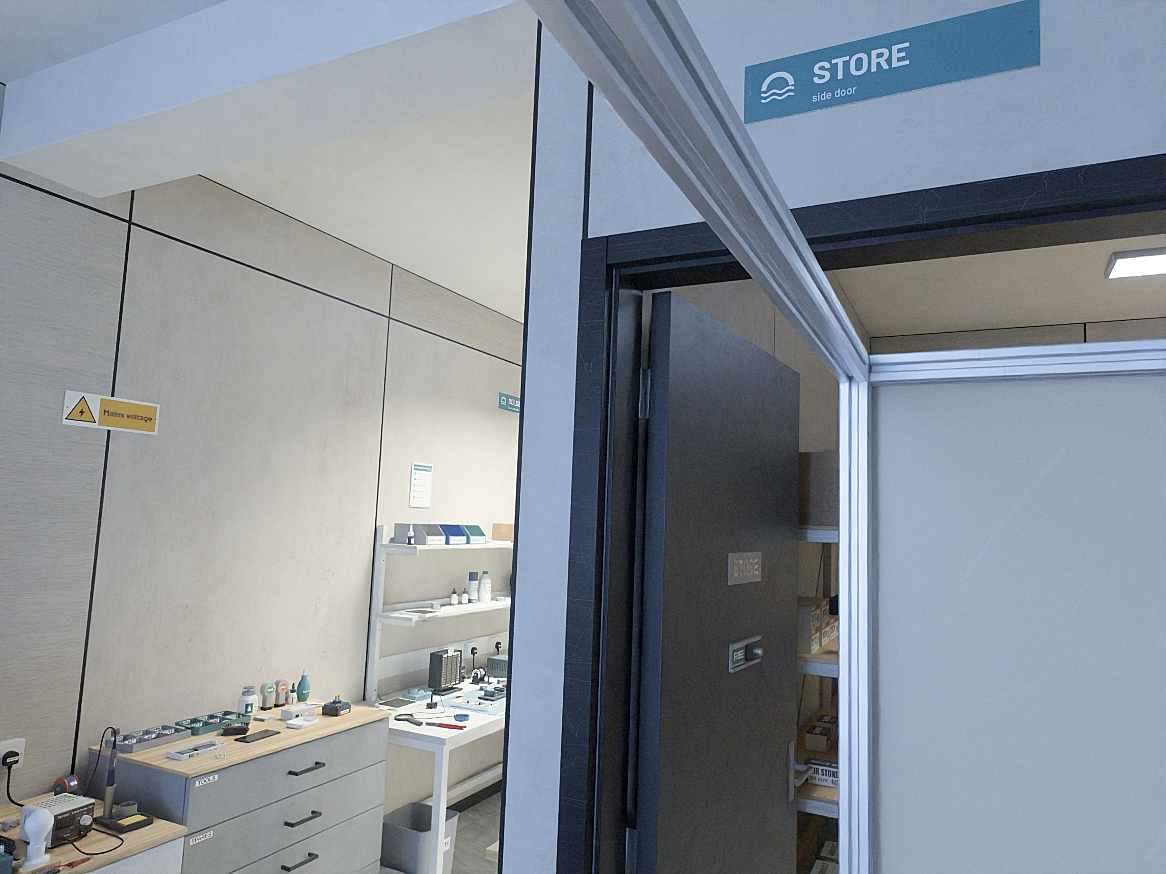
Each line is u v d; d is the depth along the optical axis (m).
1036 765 0.498
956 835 0.513
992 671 0.514
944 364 0.533
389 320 3.912
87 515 2.584
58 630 2.500
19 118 2.333
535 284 1.447
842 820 0.525
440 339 4.277
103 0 1.973
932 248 1.207
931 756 0.524
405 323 4.021
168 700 2.830
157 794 2.386
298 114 2.014
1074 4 1.094
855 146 1.209
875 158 1.193
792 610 2.148
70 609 2.533
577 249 1.414
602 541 1.344
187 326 2.916
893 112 1.189
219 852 2.417
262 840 2.560
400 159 2.779
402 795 3.952
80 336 2.572
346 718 3.001
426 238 3.564
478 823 4.229
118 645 2.671
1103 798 0.481
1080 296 4.066
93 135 2.179
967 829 0.510
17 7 2.018
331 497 3.545
